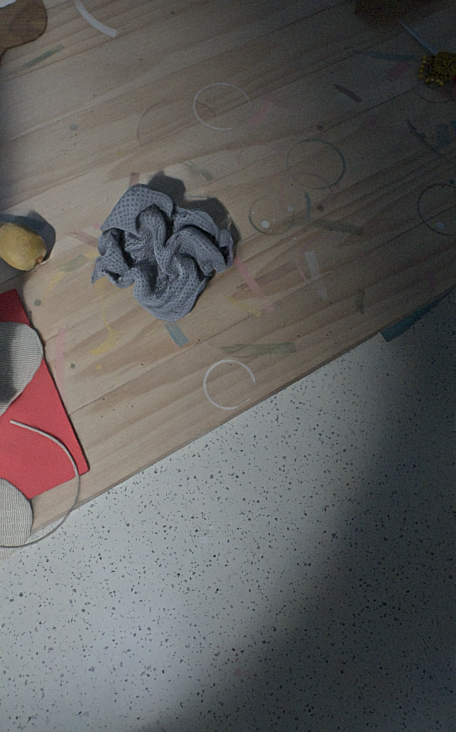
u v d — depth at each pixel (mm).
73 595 1159
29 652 1121
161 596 1168
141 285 533
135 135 632
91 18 683
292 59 681
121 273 553
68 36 672
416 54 695
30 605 1148
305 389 1332
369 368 1359
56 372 538
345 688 1133
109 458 515
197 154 628
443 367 1371
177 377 544
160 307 549
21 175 606
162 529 1212
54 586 1162
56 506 498
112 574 1176
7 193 598
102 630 1141
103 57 665
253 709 1111
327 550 1217
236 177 621
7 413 518
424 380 1357
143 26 684
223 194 613
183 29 686
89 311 560
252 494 1247
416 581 1207
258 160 630
